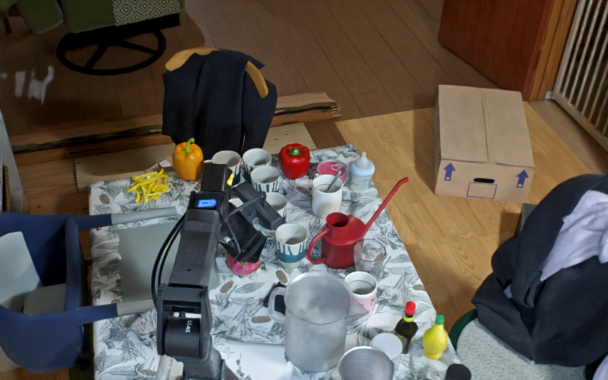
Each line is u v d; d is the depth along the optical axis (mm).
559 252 1945
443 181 3217
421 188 3303
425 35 4381
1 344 1751
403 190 3290
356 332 1713
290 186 2110
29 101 3769
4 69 3999
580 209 1895
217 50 2506
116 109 3730
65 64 4016
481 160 3136
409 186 3312
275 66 4078
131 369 1622
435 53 4221
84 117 3671
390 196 1909
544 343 2033
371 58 4165
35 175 3319
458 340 2061
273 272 1853
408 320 1604
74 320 1691
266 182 2049
